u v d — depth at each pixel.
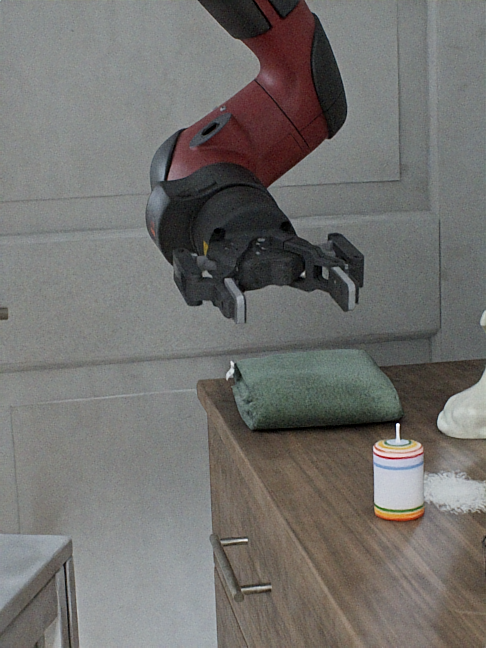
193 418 1.727
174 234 1.024
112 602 1.745
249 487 1.225
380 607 0.822
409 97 1.727
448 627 0.787
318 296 1.736
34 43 1.600
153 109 1.647
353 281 0.905
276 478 1.112
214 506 1.508
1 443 1.680
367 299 1.753
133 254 1.670
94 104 1.629
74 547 1.720
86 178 1.642
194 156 1.079
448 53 1.720
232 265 0.919
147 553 1.744
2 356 1.654
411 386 1.444
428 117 1.739
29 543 1.008
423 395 1.398
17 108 1.609
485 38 1.729
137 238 1.668
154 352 1.699
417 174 1.750
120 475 1.718
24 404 1.674
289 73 1.089
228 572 1.166
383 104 1.715
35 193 1.631
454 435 1.221
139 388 1.708
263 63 1.108
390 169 1.732
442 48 1.717
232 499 1.349
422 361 1.798
